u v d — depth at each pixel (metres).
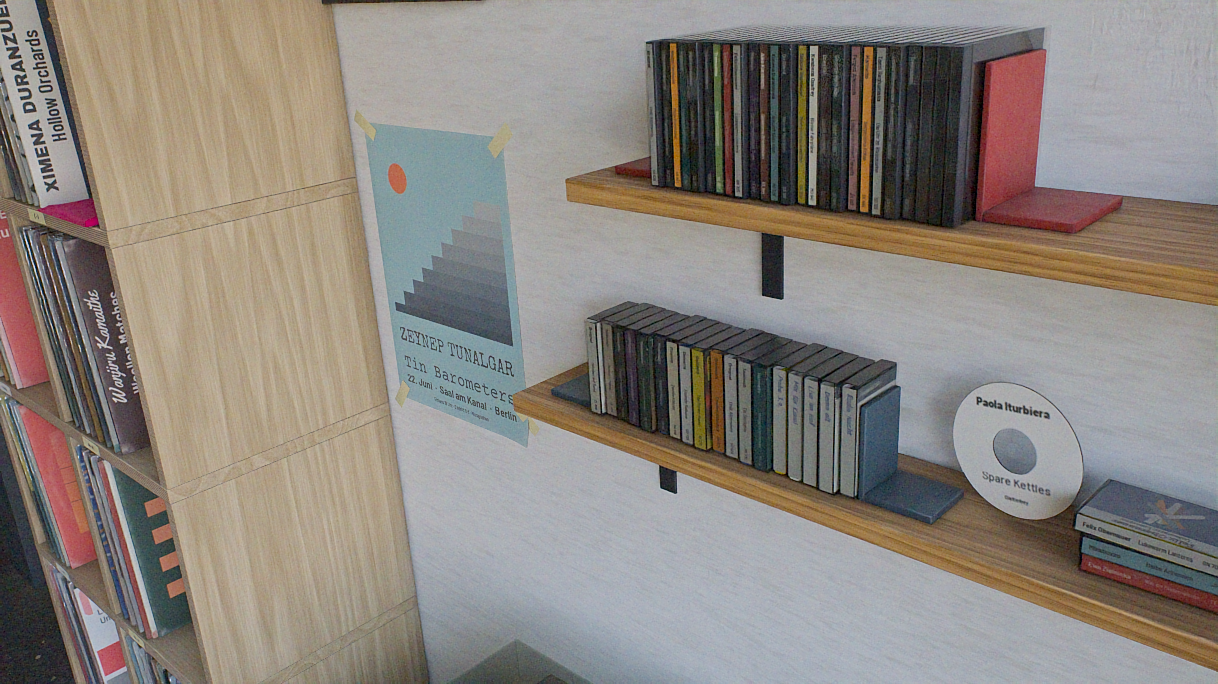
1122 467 0.855
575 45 1.139
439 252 1.428
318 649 1.632
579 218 1.216
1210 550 0.726
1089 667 0.929
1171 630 0.727
